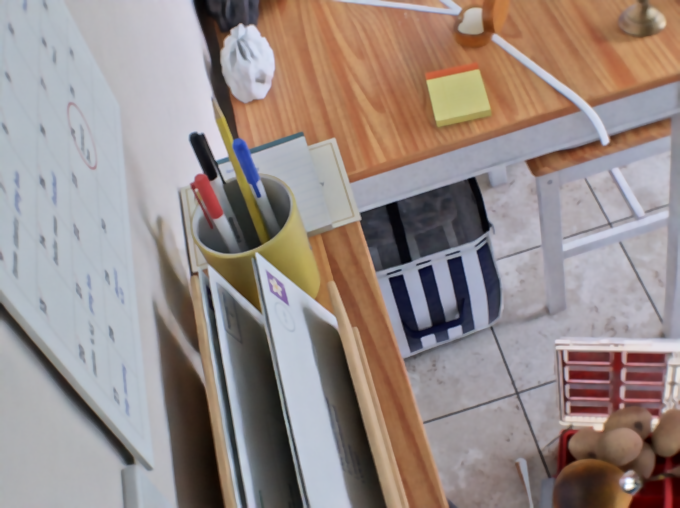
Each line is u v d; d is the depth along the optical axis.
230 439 0.570
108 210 0.562
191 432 0.636
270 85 1.438
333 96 1.392
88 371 0.435
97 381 0.443
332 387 0.648
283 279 0.675
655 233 2.016
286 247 0.694
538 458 1.762
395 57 1.417
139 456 0.474
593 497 1.510
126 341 0.513
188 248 0.839
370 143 1.315
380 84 1.386
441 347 1.962
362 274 0.766
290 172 0.845
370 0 1.518
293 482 0.609
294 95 1.413
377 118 1.343
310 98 1.401
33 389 0.387
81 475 0.410
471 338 1.959
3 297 0.367
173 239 0.784
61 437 0.401
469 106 1.299
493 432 1.817
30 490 0.351
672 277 1.684
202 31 1.549
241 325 0.657
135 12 0.938
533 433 1.797
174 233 0.796
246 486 0.544
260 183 0.702
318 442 0.582
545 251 1.790
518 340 1.931
